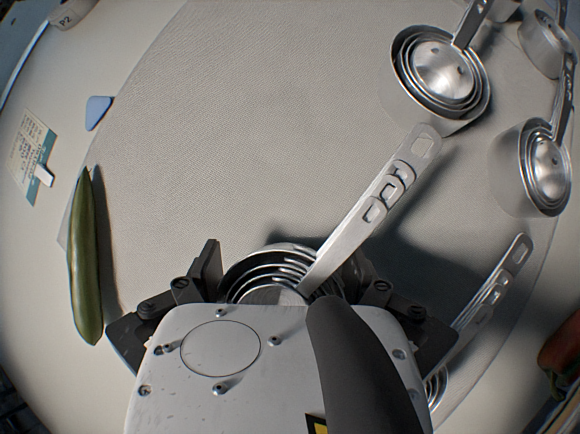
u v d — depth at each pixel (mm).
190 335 88
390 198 137
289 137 211
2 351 264
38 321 242
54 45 248
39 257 240
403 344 86
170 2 226
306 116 210
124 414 227
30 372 250
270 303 189
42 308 240
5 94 258
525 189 143
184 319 97
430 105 154
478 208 195
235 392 66
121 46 231
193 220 217
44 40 254
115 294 224
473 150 196
